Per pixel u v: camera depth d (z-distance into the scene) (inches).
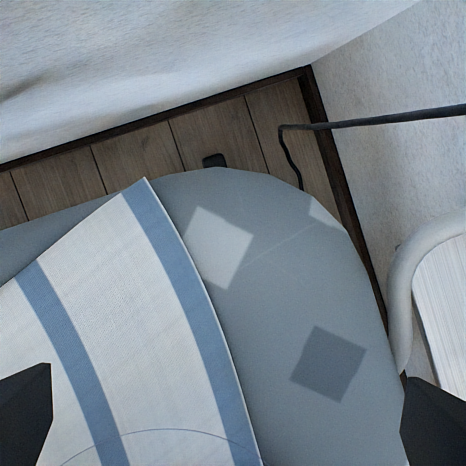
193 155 41.79
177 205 7.16
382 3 21.57
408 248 8.13
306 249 7.39
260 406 7.46
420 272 8.40
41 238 7.02
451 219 8.09
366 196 38.35
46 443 7.08
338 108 37.85
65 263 6.95
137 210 7.00
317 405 7.55
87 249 6.97
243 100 41.88
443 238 8.09
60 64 13.57
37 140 30.35
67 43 11.79
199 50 18.30
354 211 41.12
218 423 7.32
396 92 29.54
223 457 7.37
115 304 7.07
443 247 8.40
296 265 7.36
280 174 42.66
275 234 7.32
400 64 28.20
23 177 40.53
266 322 7.37
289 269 7.35
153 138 41.35
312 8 17.46
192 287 7.16
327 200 43.25
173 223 7.15
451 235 8.11
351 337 7.54
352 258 7.60
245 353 7.37
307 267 7.39
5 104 16.48
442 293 8.46
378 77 30.90
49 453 7.10
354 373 7.57
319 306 7.44
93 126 33.04
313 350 7.48
